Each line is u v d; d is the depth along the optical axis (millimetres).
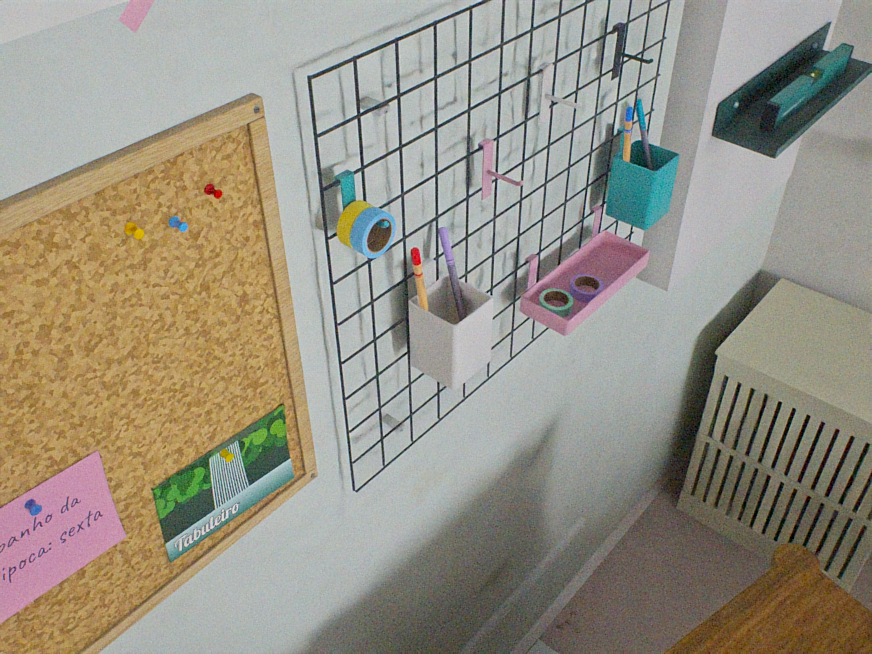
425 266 887
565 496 1659
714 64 1171
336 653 1173
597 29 1009
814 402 1745
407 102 798
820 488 1847
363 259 847
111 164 571
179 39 585
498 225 1023
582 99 1052
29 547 659
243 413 791
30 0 498
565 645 1903
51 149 547
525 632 1841
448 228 942
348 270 836
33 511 636
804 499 1892
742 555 2079
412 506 1163
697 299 1785
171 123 608
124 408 676
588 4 970
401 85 782
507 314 1140
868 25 1665
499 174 893
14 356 580
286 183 721
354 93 739
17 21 497
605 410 1626
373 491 1061
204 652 923
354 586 1130
